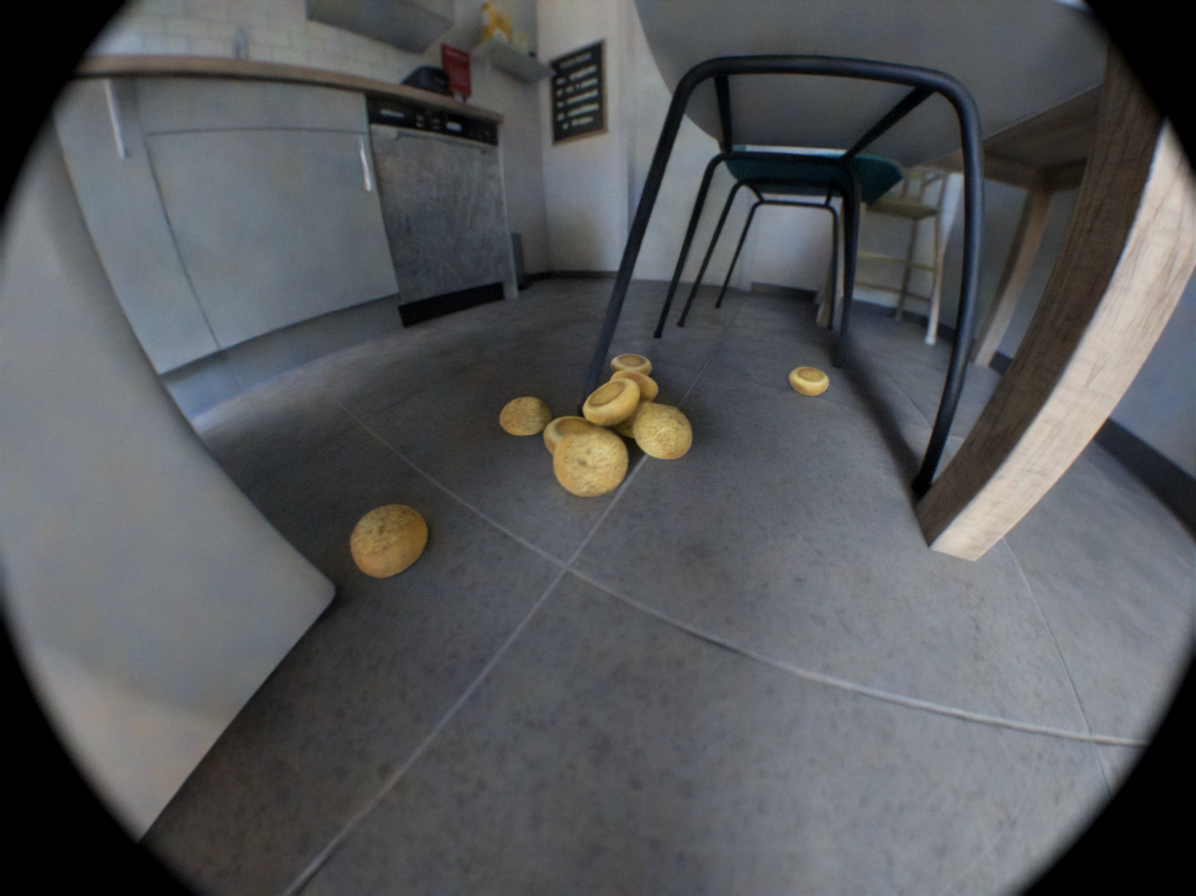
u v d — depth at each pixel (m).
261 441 0.363
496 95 1.329
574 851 0.069
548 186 1.976
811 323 0.979
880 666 0.126
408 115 0.663
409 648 0.153
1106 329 0.060
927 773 0.066
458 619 0.177
